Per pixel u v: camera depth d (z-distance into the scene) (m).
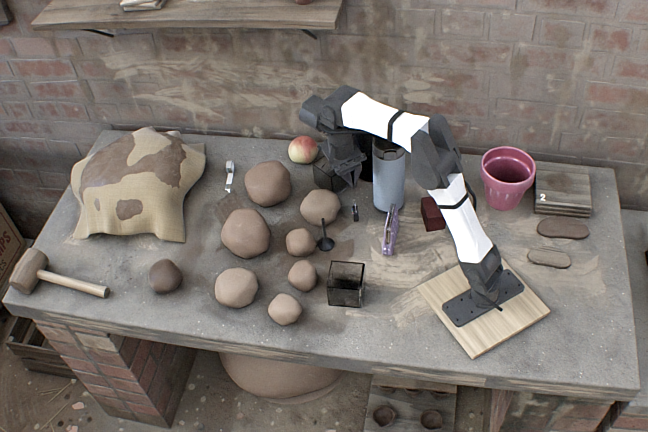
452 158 1.235
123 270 1.608
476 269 1.330
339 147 1.409
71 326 1.656
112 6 1.495
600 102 1.566
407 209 1.657
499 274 1.379
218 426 2.127
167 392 2.082
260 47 1.670
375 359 1.380
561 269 1.486
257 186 1.654
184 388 2.225
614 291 1.429
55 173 2.280
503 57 1.535
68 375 2.271
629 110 1.563
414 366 1.363
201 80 1.796
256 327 1.461
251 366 2.036
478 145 1.777
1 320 2.499
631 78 1.487
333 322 1.451
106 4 1.507
